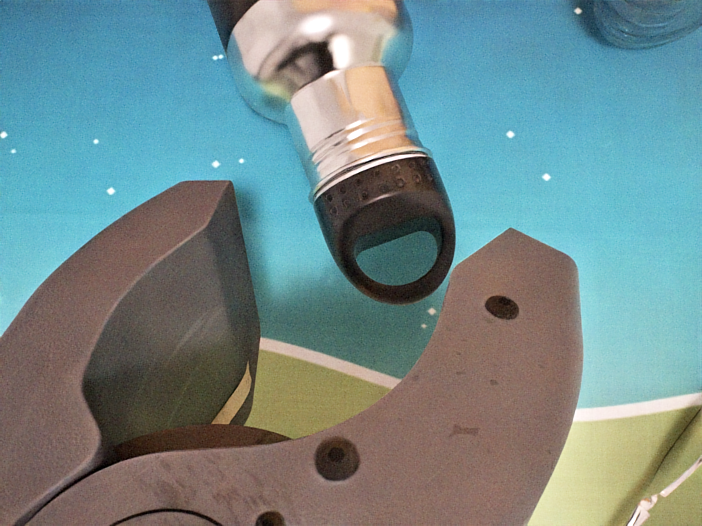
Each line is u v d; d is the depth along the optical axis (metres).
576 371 0.093
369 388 0.238
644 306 0.240
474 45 0.258
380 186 0.188
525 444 0.080
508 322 0.100
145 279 0.107
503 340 0.096
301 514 0.073
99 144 0.256
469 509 0.073
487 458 0.078
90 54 0.262
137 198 0.252
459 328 0.097
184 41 0.262
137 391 0.110
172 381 0.125
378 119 0.196
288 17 0.188
